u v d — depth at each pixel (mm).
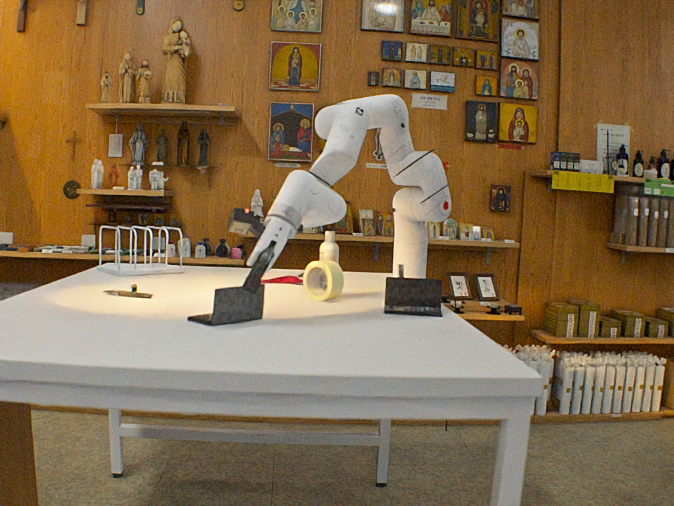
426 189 1707
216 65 3268
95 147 3261
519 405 1025
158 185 3186
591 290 3523
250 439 2431
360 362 1070
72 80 3215
